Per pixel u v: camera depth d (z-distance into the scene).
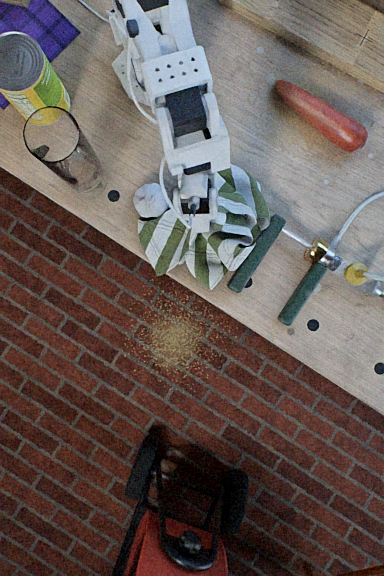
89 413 1.425
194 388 1.426
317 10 0.543
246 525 1.417
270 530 1.416
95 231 1.438
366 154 0.557
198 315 1.432
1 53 0.458
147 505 1.418
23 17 0.559
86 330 1.430
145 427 1.424
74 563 1.414
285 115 0.558
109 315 1.432
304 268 0.554
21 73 0.457
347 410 1.425
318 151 0.557
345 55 0.542
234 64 0.560
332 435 1.423
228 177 0.532
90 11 0.561
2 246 1.436
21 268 1.435
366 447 1.422
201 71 0.296
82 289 1.433
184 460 1.421
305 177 0.557
